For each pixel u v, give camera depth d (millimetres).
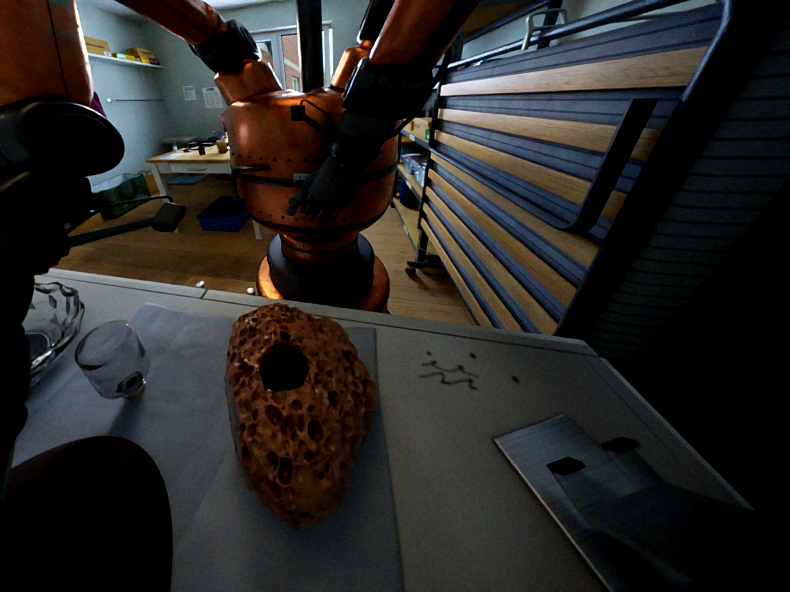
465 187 707
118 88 2385
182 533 151
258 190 456
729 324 321
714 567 98
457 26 176
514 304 499
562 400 204
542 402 204
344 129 256
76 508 139
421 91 218
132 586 124
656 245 280
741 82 215
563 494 155
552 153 408
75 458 166
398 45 191
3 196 118
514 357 239
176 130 3095
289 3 2257
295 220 450
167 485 170
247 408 170
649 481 144
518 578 131
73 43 182
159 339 279
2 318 105
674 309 306
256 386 178
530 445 177
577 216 323
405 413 202
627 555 133
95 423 207
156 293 350
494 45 1120
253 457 152
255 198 473
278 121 388
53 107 148
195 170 1451
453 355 244
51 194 136
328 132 298
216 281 1253
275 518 154
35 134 134
